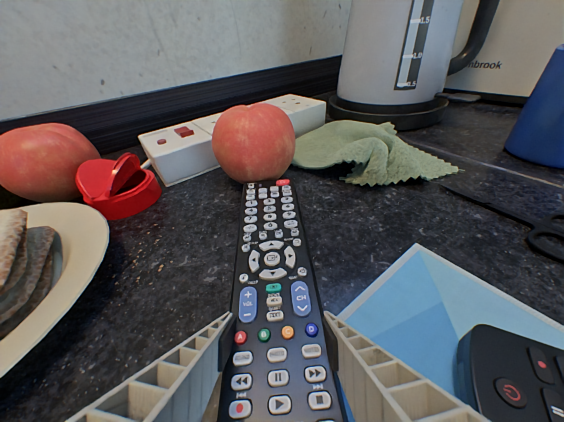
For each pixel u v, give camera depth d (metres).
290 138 0.210
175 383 0.052
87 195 0.200
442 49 0.280
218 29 0.358
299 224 0.158
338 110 0.352
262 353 0.097
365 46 0.294
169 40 0.331
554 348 0.090
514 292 0.131
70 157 0.218
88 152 0.239
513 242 0.158
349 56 0.320
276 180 0.207
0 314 0.123
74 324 0.137
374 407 0.052
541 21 0.303
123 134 0.345
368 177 0.213
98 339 0.129
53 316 0.122
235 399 0.085
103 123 0.325
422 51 0.274
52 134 0.213
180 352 0.071
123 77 0.322
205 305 0.140
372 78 0.304
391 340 0.115
